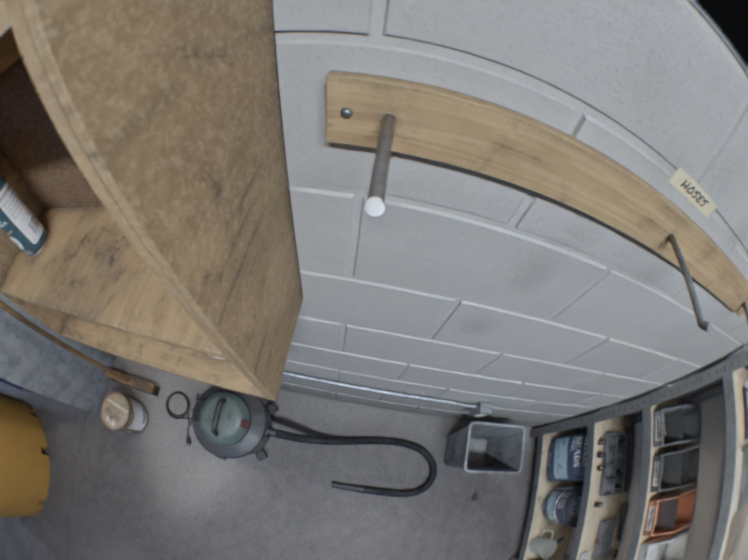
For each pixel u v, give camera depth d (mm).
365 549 1349
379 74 219
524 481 1481
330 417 1639
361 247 471
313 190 382
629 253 311
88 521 1257
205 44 116
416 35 174
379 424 1630
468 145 251
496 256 417
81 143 79
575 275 398
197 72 124
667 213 204
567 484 1331
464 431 1346
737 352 348
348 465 1538
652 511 534
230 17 121
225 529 1361
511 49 157
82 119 70
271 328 441
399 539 1372
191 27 97
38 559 1010
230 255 253
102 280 370
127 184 111
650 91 112
